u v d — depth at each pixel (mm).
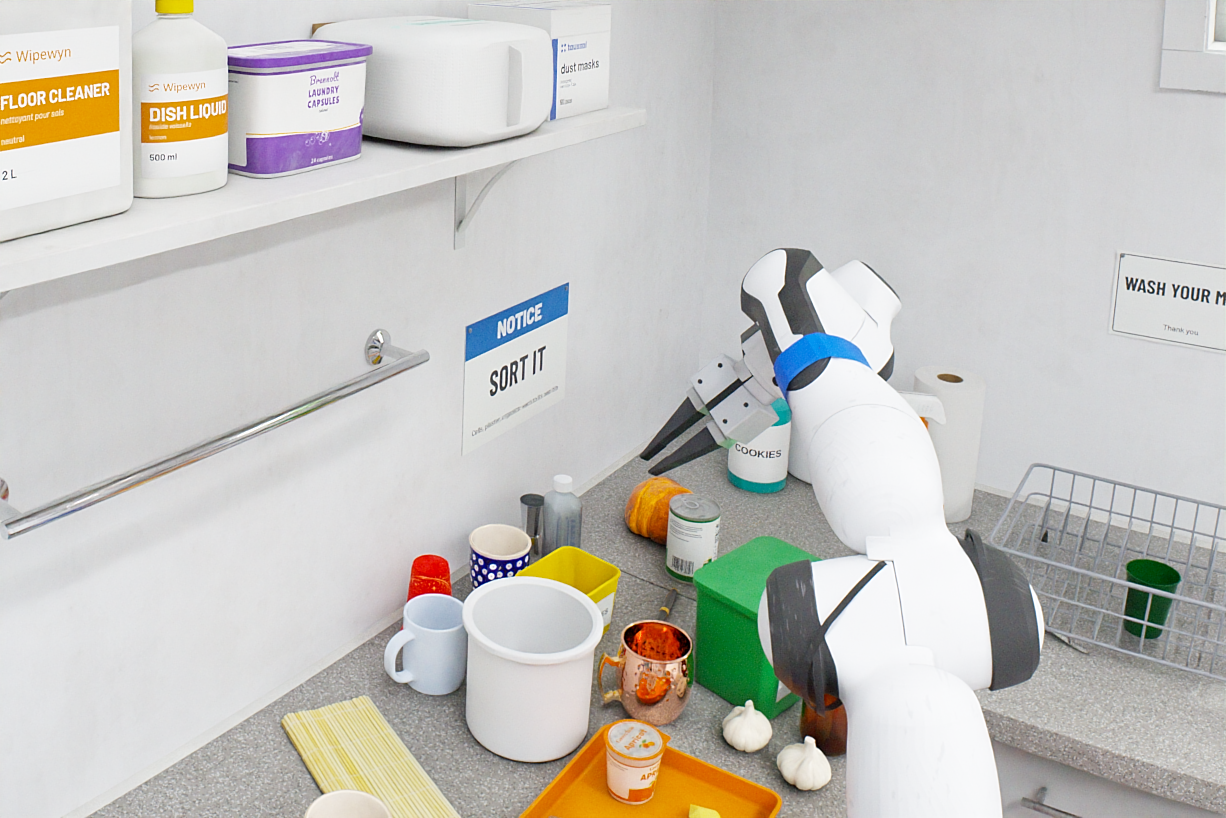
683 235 2091
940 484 870
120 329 1148
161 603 1205
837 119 1978
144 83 983
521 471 1727
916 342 1888
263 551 1318
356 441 1431
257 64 1054
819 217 2006
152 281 1176
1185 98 1590
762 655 1260
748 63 2092
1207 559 1520
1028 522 1684
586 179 1813
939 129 1854
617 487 1870
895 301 1218
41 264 819
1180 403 1596
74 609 1120
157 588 1200
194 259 1217
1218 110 1558
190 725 1245
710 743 1232
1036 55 1741
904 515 839
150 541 1190
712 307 2160
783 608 835
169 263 1192
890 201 1916
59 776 1113
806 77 2015
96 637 1142
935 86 1856
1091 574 1325
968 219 1824
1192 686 1237
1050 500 1624
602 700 1320
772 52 2059
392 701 1327
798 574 853
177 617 1223
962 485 1698
